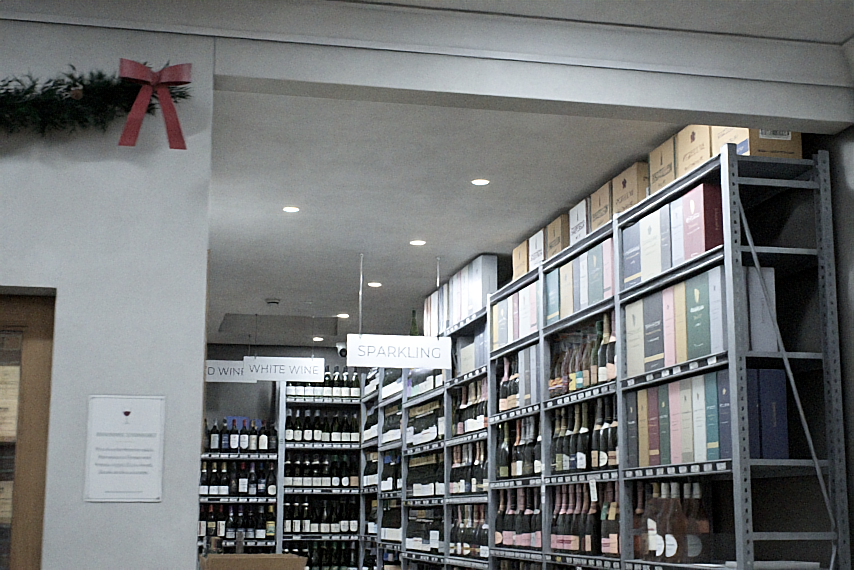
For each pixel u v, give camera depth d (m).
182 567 3.637
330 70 3.987
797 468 4.573
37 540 3.714
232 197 6.367
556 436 6.203
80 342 3.683
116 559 3.602
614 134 5.300
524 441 6.804
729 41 4.210
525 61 4.132
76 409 3.648
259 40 3.954
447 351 7.735
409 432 9.503
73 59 3.819
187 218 3.811
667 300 4.892
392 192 6.260
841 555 4.234
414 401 9.286
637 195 5.547
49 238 3.714
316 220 6.859
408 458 9.696
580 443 5.808
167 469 3.674
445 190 6.219
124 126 3.817
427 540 8.762
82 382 3.665
